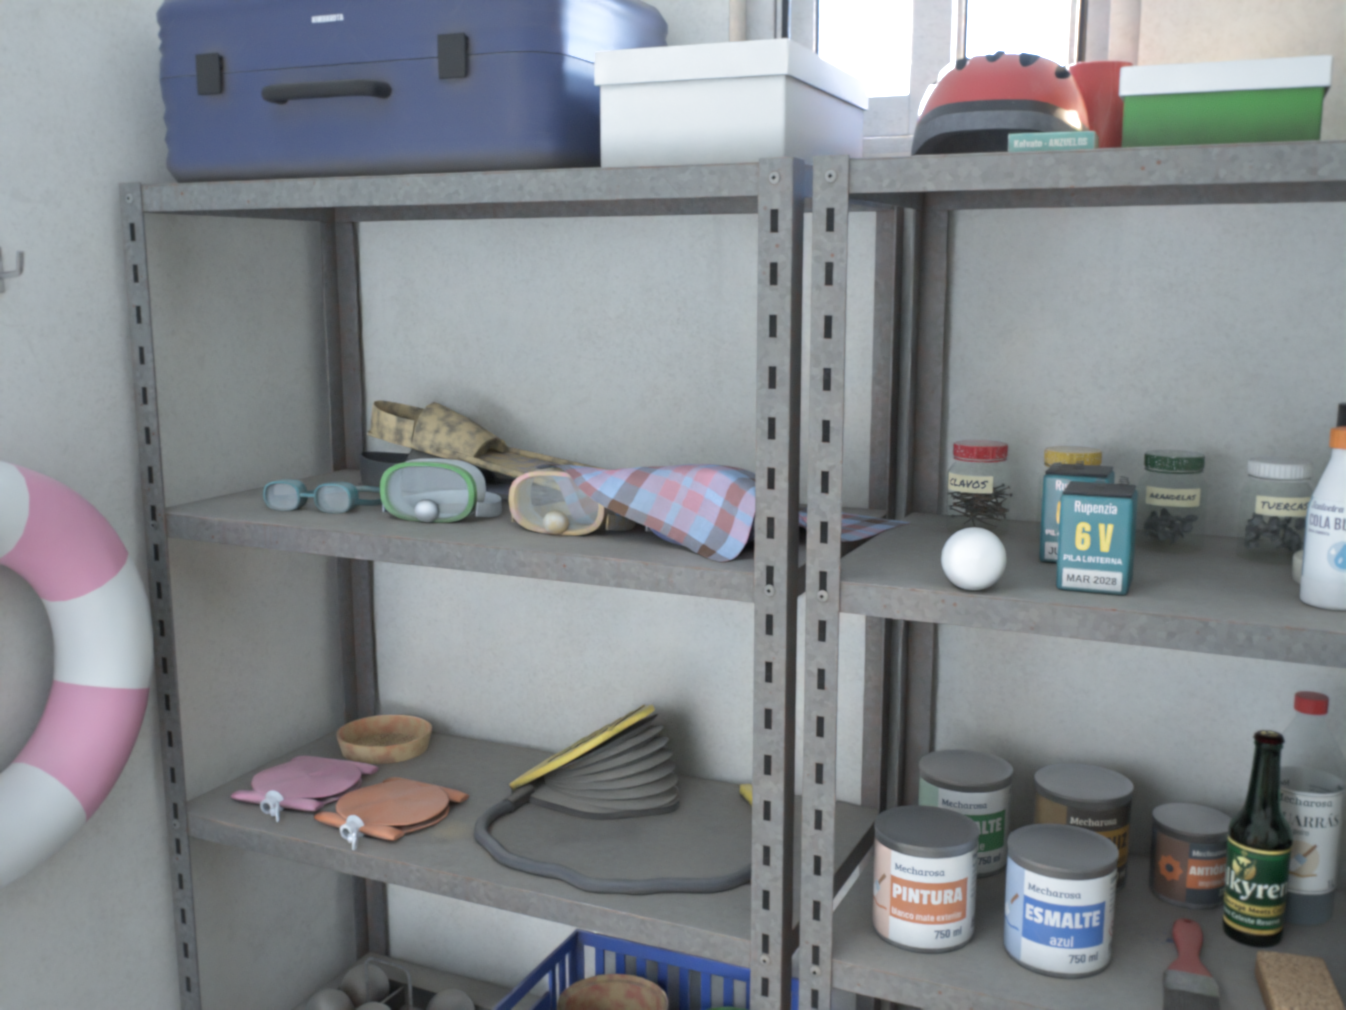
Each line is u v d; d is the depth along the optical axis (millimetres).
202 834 1731
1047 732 1656
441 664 2040
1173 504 1404
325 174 1510
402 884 1600
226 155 1548
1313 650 1125
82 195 1579
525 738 1996
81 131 1571
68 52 1546
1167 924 1440
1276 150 1074
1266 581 1292
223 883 1886
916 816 1436
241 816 1728
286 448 1937
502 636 1983
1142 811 1622
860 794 1778
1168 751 1597
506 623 1976
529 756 1939
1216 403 1510
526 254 1857
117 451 1655
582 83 1445
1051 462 1452
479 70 1402
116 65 1610
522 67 1386
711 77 1305
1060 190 1523
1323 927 1433
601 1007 1835
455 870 1572
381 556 1530
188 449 1763
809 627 1314
